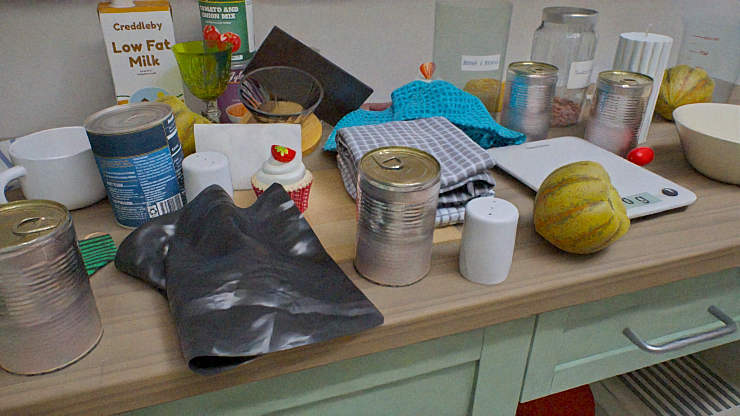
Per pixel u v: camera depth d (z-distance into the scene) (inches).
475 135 30.15
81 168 23.57
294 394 19.48
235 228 19.85
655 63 30.60
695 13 45.77
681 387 44.10
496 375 22.86
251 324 16.88
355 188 24.59
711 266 23.04
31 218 15.52
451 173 22.83
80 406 15.73
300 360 17.74
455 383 22.64
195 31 33.56
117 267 20.04
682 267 22.39
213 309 17.00
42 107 32.69
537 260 21.67
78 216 24.16
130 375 16.01
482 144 29.85
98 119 22.53
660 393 43.51
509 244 19.50
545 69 31.32
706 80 34.64
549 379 24.28
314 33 36.03
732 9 46.90
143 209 22.63
